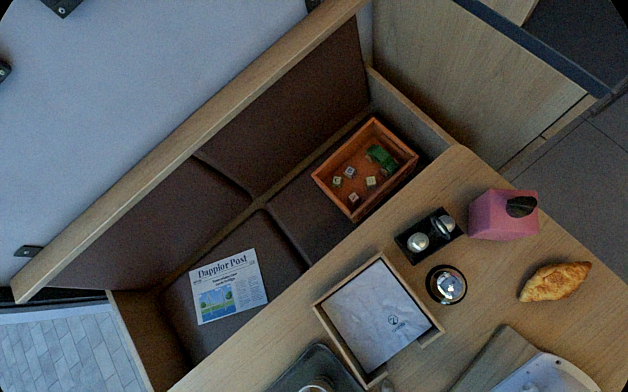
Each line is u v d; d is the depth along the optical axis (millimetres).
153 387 826
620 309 516
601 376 499
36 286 685
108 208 679
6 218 584
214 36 576
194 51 573
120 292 966
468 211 621
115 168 666
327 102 881
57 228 690
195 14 521
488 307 570
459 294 555
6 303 697
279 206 1042
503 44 532
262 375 643
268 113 771
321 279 662
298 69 722
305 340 639
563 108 518
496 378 525
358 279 615
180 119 679
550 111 546
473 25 558
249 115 737
